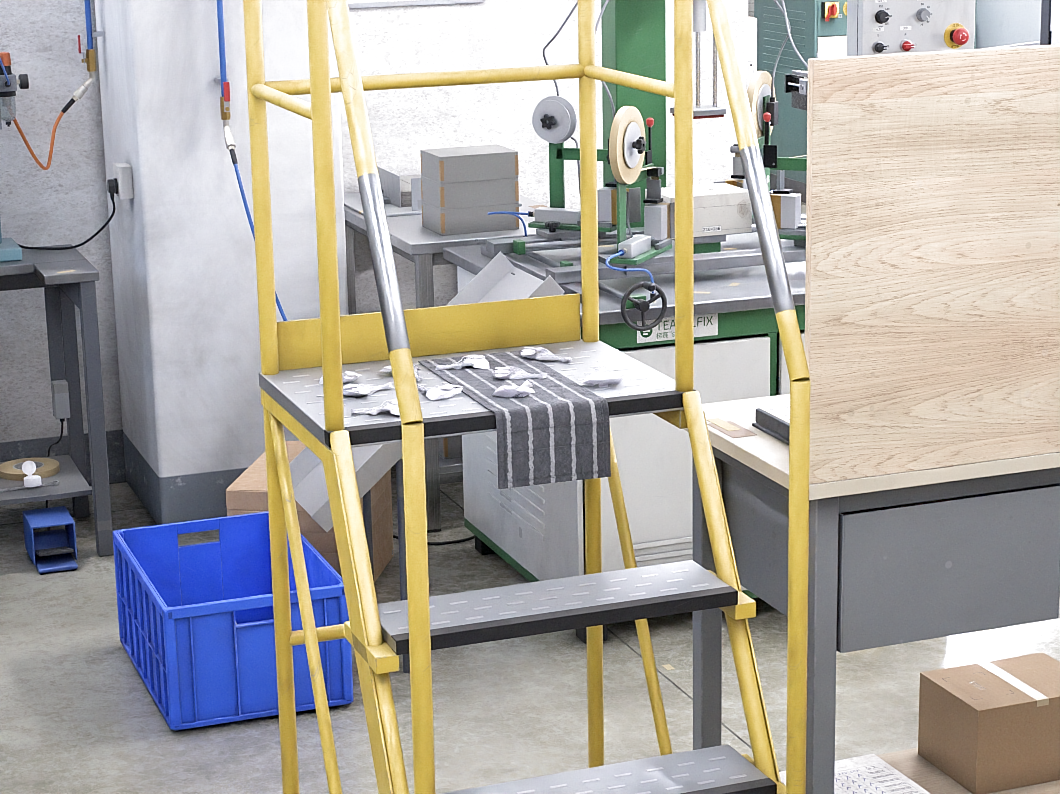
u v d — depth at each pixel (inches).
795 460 119.22
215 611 183.26
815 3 430.88
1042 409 137.35
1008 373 135.88
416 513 111.92
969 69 130.19
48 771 177.72
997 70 130.87
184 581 206.20
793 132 445.03
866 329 131.65
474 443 224.99
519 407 129.13
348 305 259.70
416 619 113.29
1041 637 202.87
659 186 206.67
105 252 251.22
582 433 130.15
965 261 133.02
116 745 182.61
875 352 132.22
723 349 199.90
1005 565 140.24
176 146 229.33
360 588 122.84
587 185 143.72
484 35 261.29
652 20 223.18
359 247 261.69
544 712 187.79
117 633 208.60
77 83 245.92
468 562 227.13
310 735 183.91
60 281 222.88
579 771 127.48
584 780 126.25
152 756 180.27
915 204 130.93
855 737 181.31
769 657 199.30
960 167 131.45
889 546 136.85
